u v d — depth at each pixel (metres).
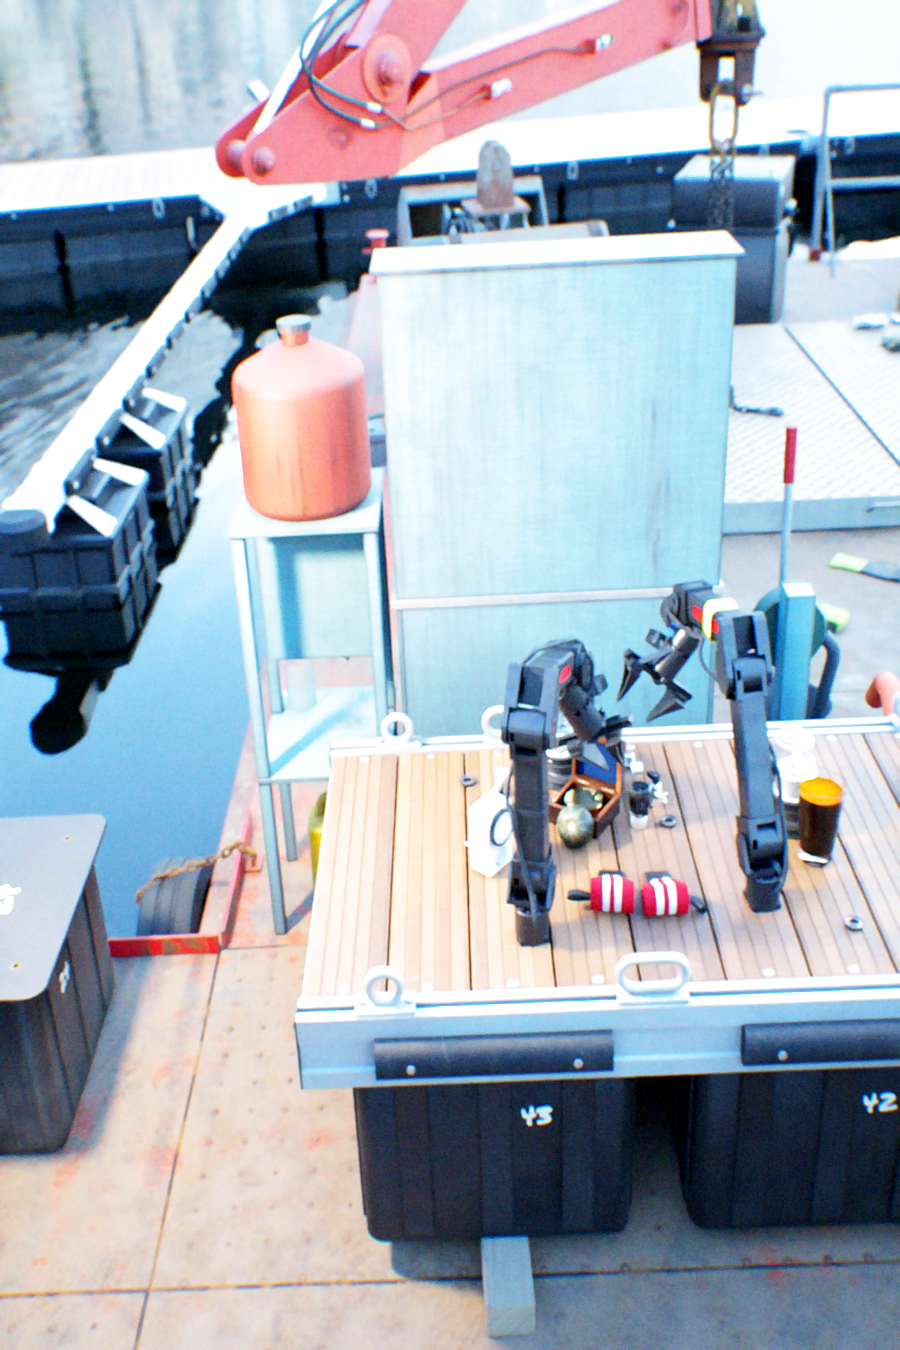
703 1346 2.286
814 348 6.810
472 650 2.924
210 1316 2.381
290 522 2.844
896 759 2.661
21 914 2.716
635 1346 2.292
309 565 3.009
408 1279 2.425
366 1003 2.121
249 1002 3.069
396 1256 2.469
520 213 6.458
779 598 3.059
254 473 2.817
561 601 2.876
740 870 2.380
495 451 2.733
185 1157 2.691
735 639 2.258
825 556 4.983
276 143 4.307
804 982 2.126
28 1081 2.626
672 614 2.471
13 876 2.827
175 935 3.207
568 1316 2.347
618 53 5.015
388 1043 2.109
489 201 6.382
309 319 2.788
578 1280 2.407
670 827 2.498
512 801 2.599
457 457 2.738
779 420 5.897
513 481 2.760
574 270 2.579
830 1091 2.249
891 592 4.701
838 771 2.634
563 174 13.229
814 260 9.012
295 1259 2.473
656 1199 2.549
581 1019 2.106
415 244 6.915
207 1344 2.334
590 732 2.373
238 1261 2.476
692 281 2.589
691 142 13.765
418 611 2.884
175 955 3.222
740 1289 2.376
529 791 2.122
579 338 2.635
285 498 2.801
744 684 2.237
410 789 2.652
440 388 2.677
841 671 4.242
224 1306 2.397
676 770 2.664
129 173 13.811
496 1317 2.297
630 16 4.991
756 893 2.268
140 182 13.268
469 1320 2.349
